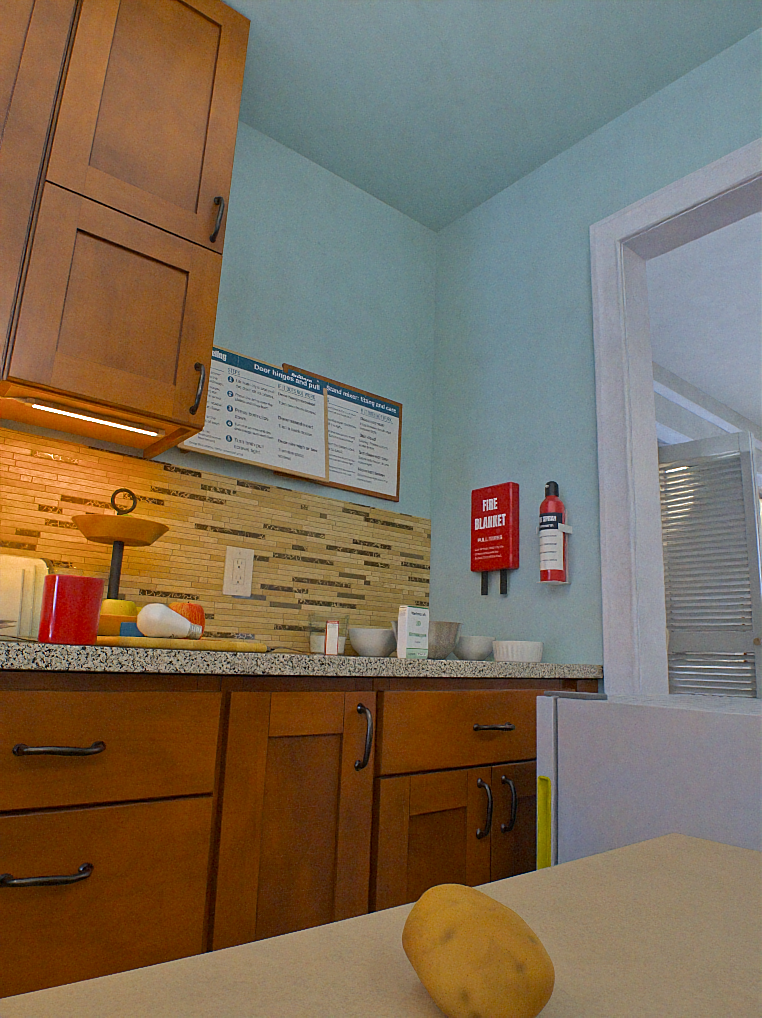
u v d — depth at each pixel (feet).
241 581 5.606
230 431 5.622
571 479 5.837
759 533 9.564
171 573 5.248
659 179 5.614
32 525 4.638
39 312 3.869
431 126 6.298
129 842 2.888
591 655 5.395
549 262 6.449
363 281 7.050
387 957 1.281
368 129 6.366
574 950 1.336
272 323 6.225
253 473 5.876
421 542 7.031
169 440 4.831
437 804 4.049
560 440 6.000
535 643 5.371
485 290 7.098
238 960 1.240
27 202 3.903
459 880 4.111
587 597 5.515
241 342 5.980
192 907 3.021
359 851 3.648
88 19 4.300
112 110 4.359
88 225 4.128
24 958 2.562
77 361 3.977
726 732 2.970
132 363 4.225
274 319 6.246
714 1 4.896
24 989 2.544
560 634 5.661
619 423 5.503
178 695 3.126
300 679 3.647
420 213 7.588
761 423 13.652
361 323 6.948
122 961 2.793
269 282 6.267
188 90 4.762
